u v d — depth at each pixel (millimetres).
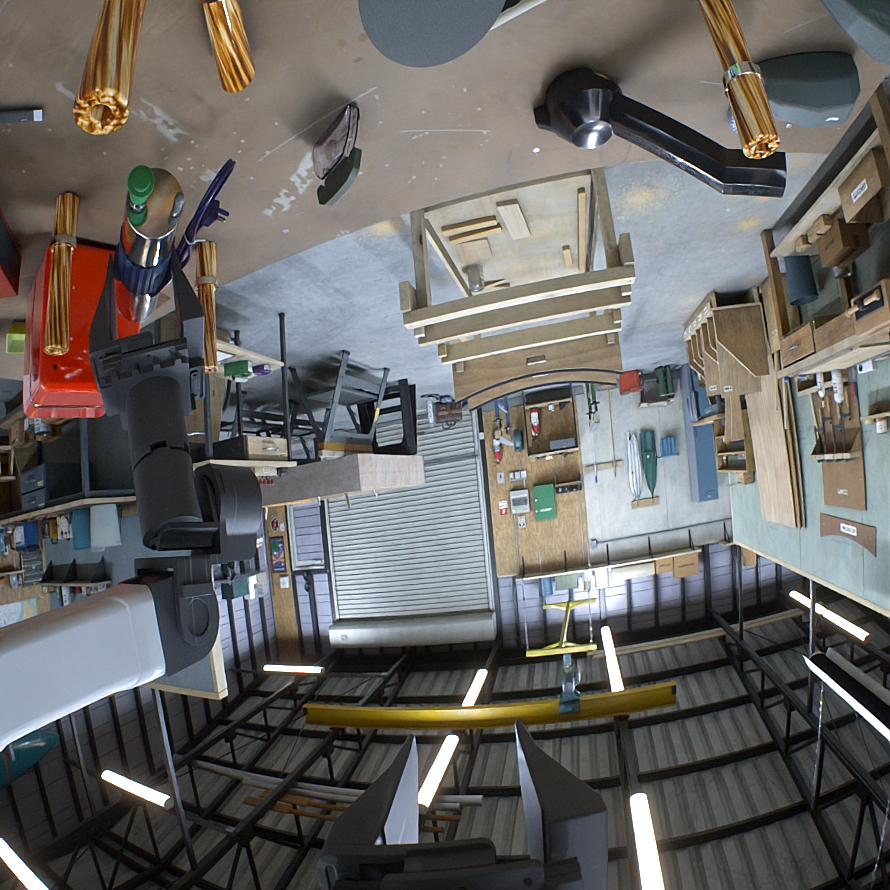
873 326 1445
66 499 2498
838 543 3103
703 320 4246
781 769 4179
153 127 326
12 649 199
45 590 3202
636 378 7391
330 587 9339
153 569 370
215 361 537
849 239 2028
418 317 1783
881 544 2436
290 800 4298
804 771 3961
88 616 260
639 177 2156
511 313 1878
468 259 2419
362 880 133
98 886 3557
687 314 4614
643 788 4775
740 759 4559
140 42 241
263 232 554
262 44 291
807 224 2165
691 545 7718
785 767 4149
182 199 300
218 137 372
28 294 468
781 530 4343
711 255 3135
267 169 440
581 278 1639
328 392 4622
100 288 446
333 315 3456
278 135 397
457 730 5334
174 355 361
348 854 133
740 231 2734
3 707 184
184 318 365
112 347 326
